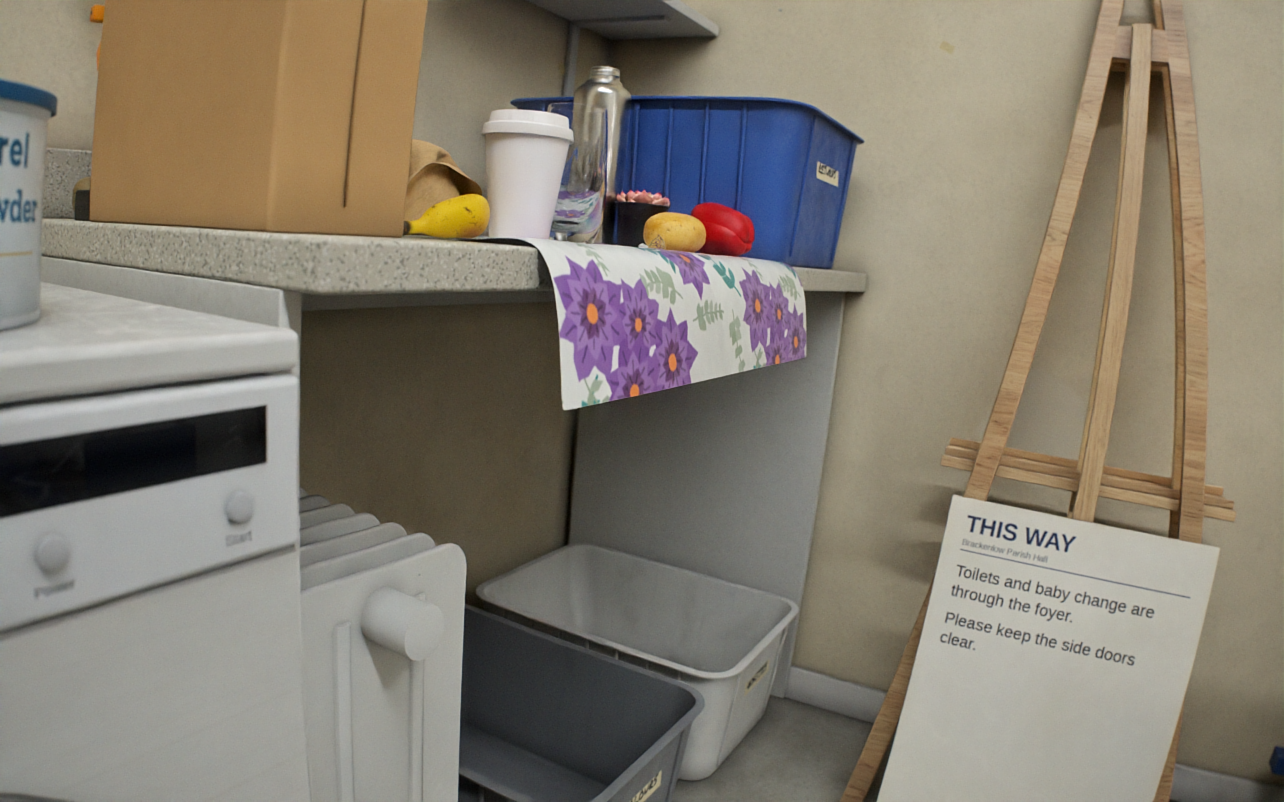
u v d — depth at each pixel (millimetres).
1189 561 1082
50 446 311
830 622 1667
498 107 1486
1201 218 1122
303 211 525
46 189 794
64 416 316
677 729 1153
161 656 379
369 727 724
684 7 1496
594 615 1869
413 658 686
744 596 1695
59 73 791
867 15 1490
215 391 387
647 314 758
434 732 812
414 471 1464
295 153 509
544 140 776
